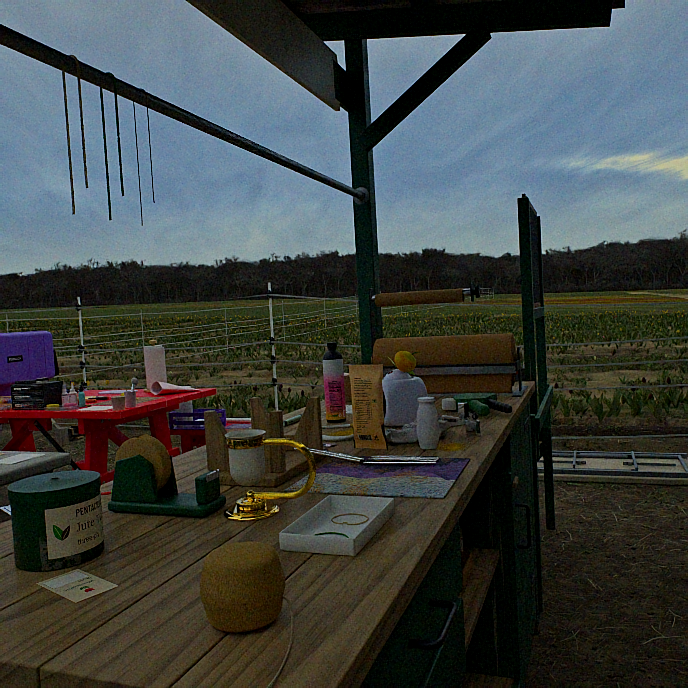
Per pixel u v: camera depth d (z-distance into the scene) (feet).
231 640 1.937
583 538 10.711
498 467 5.833
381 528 2.856
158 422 13.742
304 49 6.892
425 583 2.819
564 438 16.142
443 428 4.678
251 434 3.258
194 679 1.738
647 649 7.249
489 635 5.958
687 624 7.747
